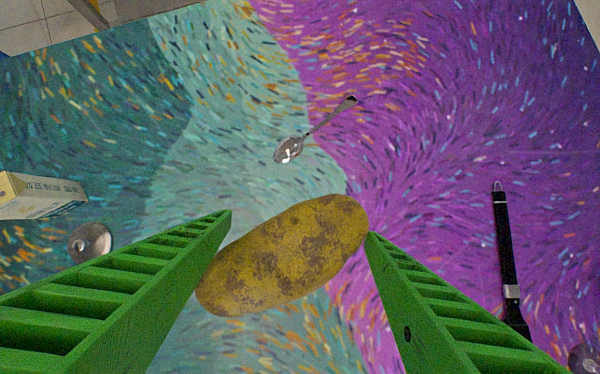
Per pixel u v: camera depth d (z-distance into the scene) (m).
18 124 0.406
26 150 0.401
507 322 0.386
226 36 0.434
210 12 0.438
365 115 0.426
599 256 0.411
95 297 0.060
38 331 0.051
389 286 0.102
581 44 0.454
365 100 0.429
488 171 0.421
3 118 0.406
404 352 0.083
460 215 0.411
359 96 0.429
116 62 0.423
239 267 0.118
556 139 0.431
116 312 0.056
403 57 0.440
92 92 0.416
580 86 0.444
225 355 0.376
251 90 0.424
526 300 0.399
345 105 0.421
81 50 0.423
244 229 0.398
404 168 0.417
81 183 0.398
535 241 0.410
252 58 0.431
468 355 0.062
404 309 0.087
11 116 0.407
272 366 0.377
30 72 0.416
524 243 0.409
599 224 0.417
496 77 0.441
